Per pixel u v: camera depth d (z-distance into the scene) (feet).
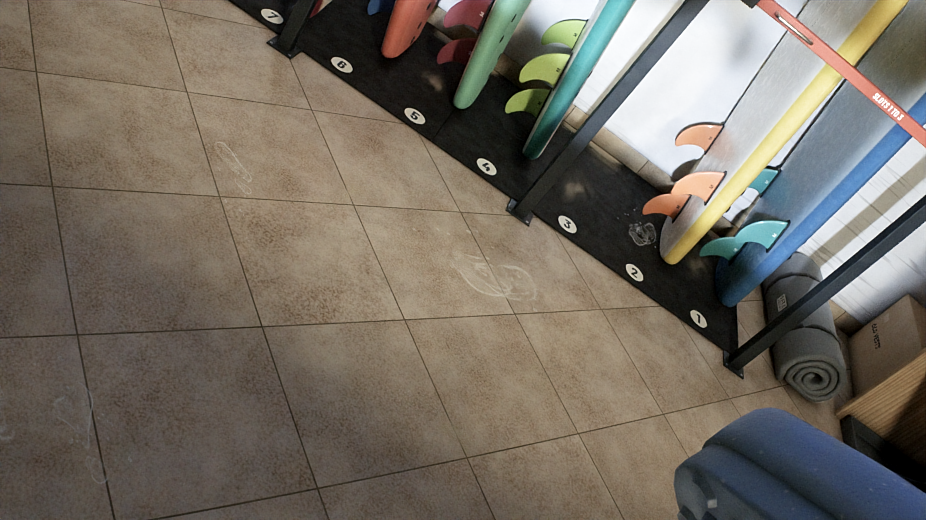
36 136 4.596
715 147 7.823
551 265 6.806
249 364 4.398
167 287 4.429
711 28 7.954
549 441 5.331
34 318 3.829
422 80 7.693
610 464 5.514
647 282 7.490
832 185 6.645
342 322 5.012
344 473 4.267
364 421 4.583
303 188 5.670
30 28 5.173
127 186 4.752
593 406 5.842
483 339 5.661
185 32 6.131
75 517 3.315
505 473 4.917
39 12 5.329
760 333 7.173
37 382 3.621
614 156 9.025
